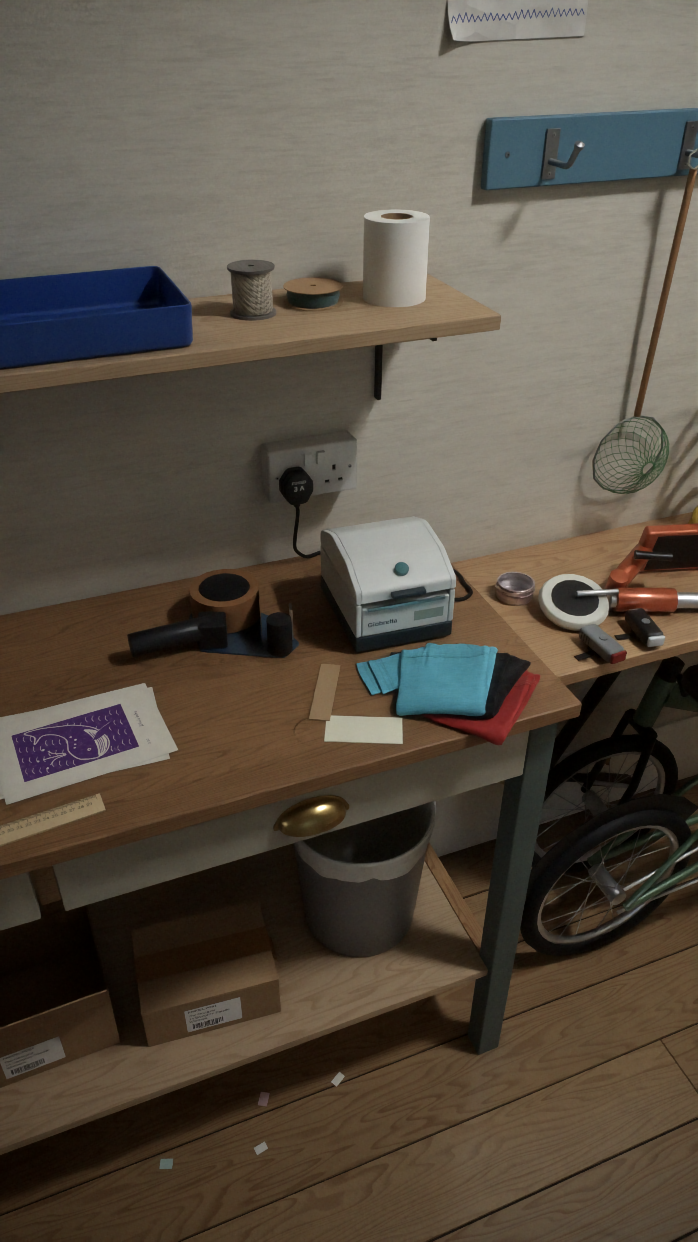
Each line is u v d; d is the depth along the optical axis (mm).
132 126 1098
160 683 1249
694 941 1931
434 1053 1727
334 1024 1496
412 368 1417
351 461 1420
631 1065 1709
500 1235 1477
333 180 1219
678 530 1561
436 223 1304
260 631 1344
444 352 1423
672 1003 1813
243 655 1301
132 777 1101
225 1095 1662
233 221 1200
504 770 1268
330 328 1125
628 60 1278
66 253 1147
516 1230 1483
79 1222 1491
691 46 1301
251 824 1137
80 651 1308
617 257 1445
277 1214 1501
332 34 1123
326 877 1461
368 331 1118
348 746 1147
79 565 1390
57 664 1283
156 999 1430
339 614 1350
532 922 1741
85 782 1094
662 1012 1797
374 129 1203
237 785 1091
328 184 1219
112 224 1148
